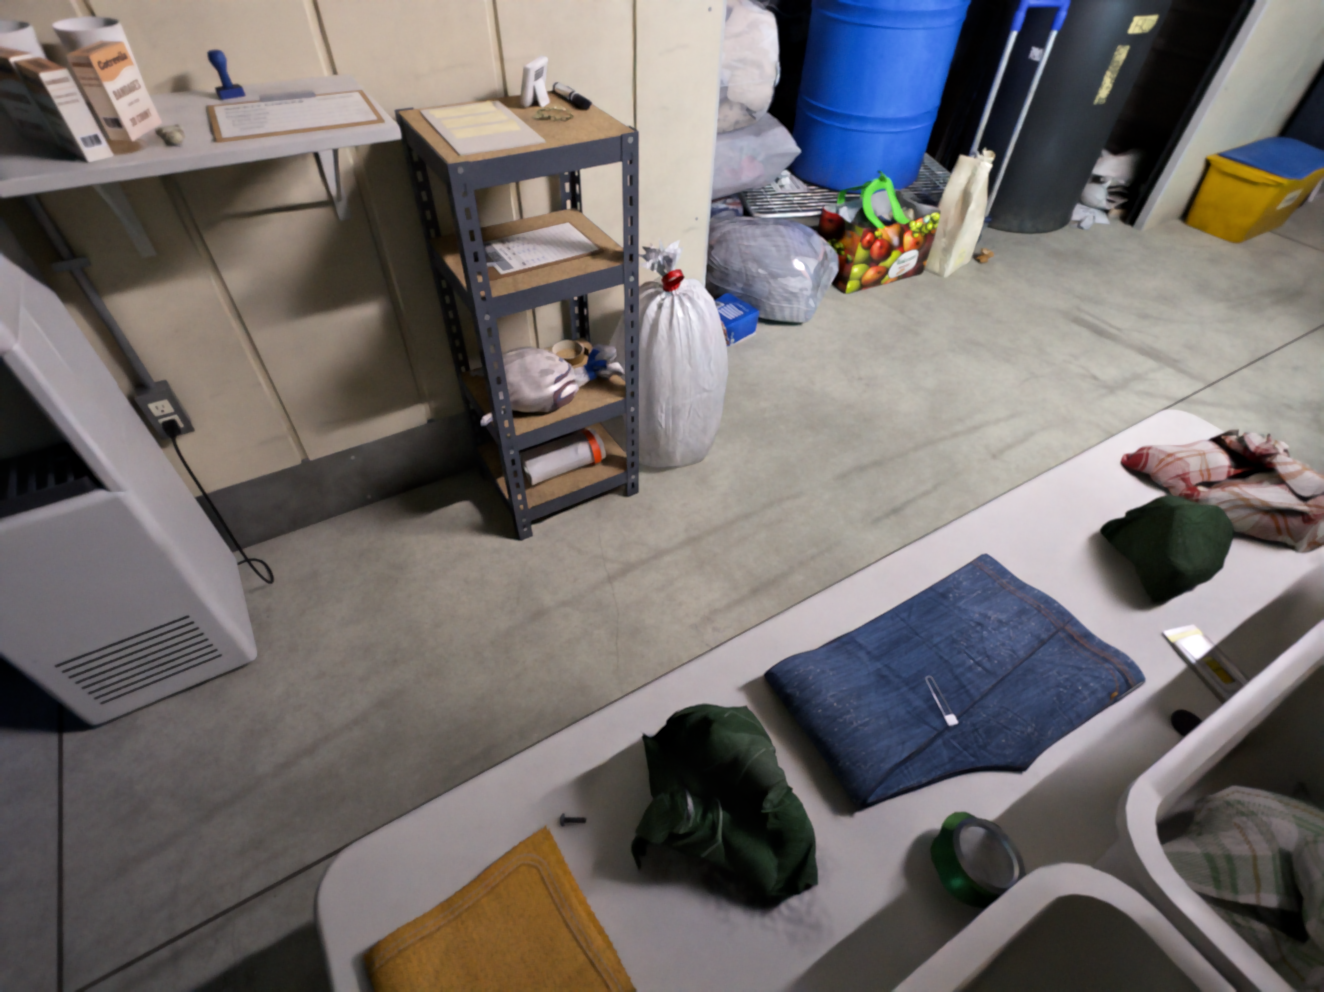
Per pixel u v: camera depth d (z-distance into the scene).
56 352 1.032
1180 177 3.011
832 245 2.641
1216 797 0.544
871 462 1.991
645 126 1.547
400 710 1.415
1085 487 0.873
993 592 0.732
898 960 0.511
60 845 1.221
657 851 0.557
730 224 2.475
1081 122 2.757
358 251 1.393
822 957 0.510
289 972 1.102
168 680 1.371
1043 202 2.986
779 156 2.596
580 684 1.468
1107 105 2.732
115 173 0.893
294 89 1.124
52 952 1.114
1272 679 0.459
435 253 1.391
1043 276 2.813
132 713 1.395
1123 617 0.734
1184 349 2.461
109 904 1.162
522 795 0.585
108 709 1.339
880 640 0.680
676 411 1.749
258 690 1.437
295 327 1.423
